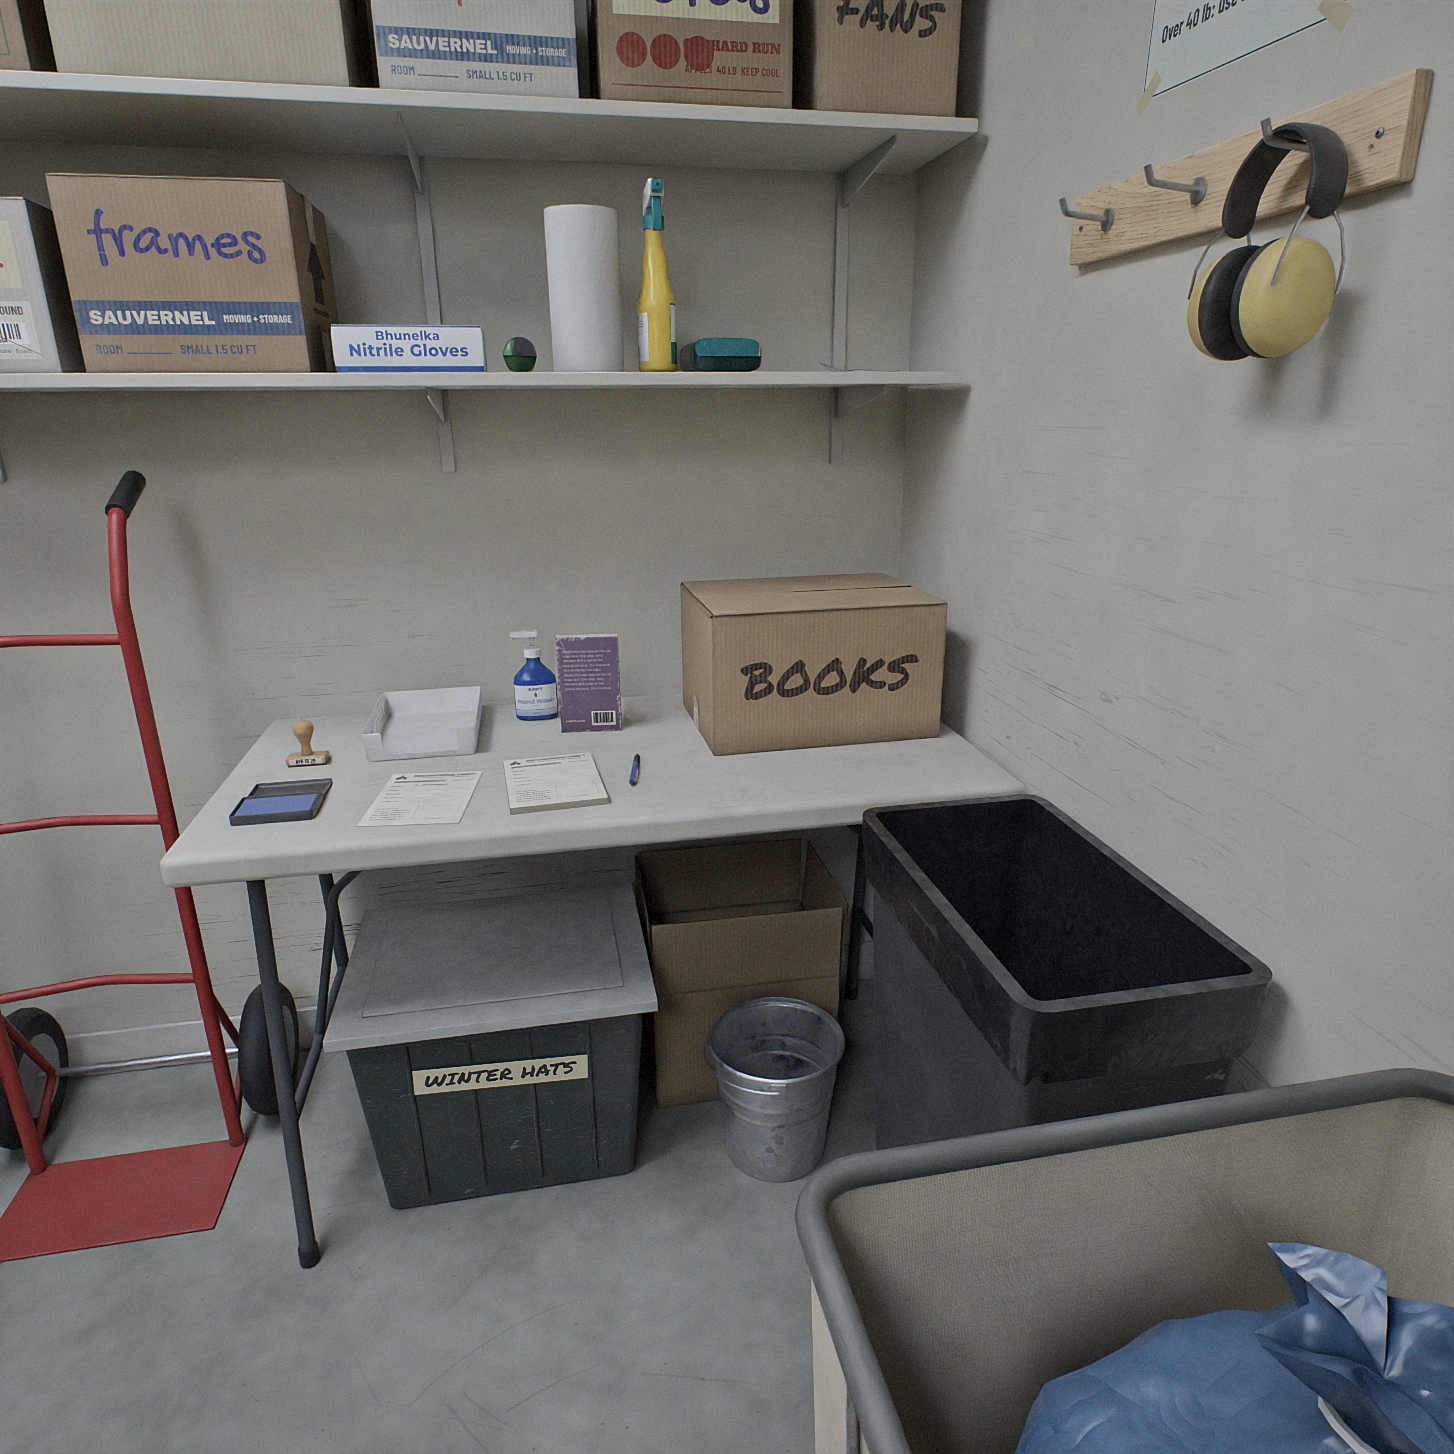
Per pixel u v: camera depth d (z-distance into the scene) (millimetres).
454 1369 1357
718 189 1685
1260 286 828
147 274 1321
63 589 1679
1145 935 1153
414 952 1676
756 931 1762
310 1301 1462
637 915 1799
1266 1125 746
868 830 1327
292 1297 1469
